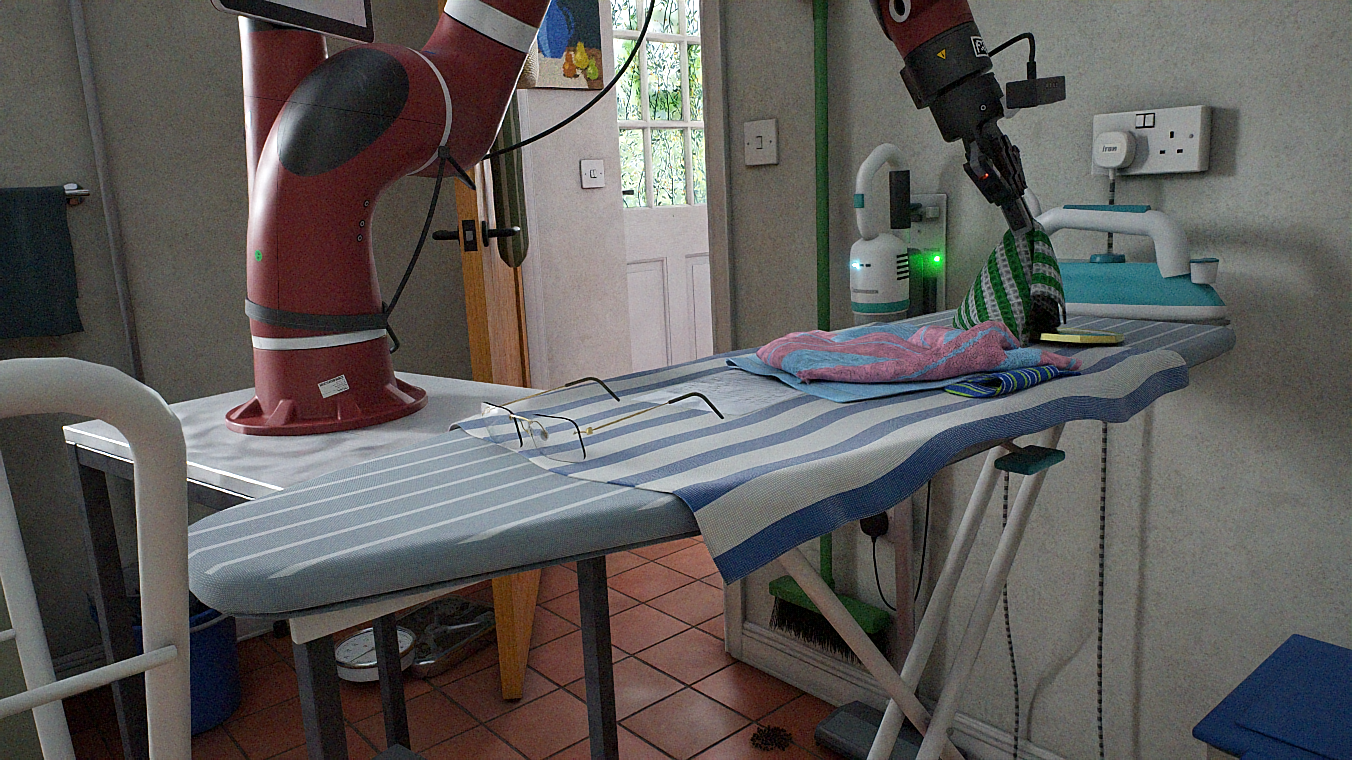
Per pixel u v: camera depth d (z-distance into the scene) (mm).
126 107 2082
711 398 850
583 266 2951
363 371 977
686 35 3404
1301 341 1214
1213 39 1232
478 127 1058
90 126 2004
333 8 985
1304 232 1191
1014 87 942
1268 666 1137
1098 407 815
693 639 2263
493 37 1049
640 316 3425
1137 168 1297
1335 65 1137
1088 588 1496
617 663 2166
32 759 1605
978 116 996
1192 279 1168
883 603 1822
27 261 1924
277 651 2312
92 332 2091
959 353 844
